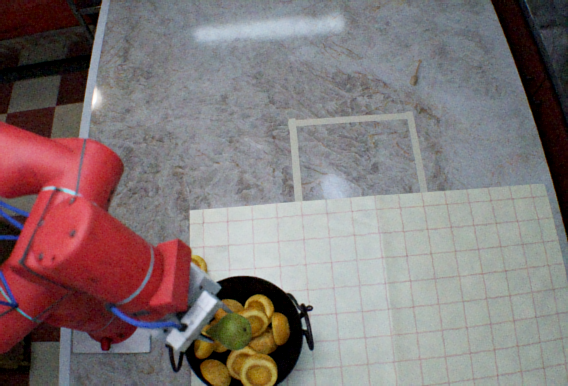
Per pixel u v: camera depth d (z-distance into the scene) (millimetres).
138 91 1317
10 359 1747
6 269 687
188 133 1258
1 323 668
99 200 617
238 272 1112
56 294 708
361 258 1113
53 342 1851
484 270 1088
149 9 1438
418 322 1051
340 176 1195
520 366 999
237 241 1140
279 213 1163
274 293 1009
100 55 1376
